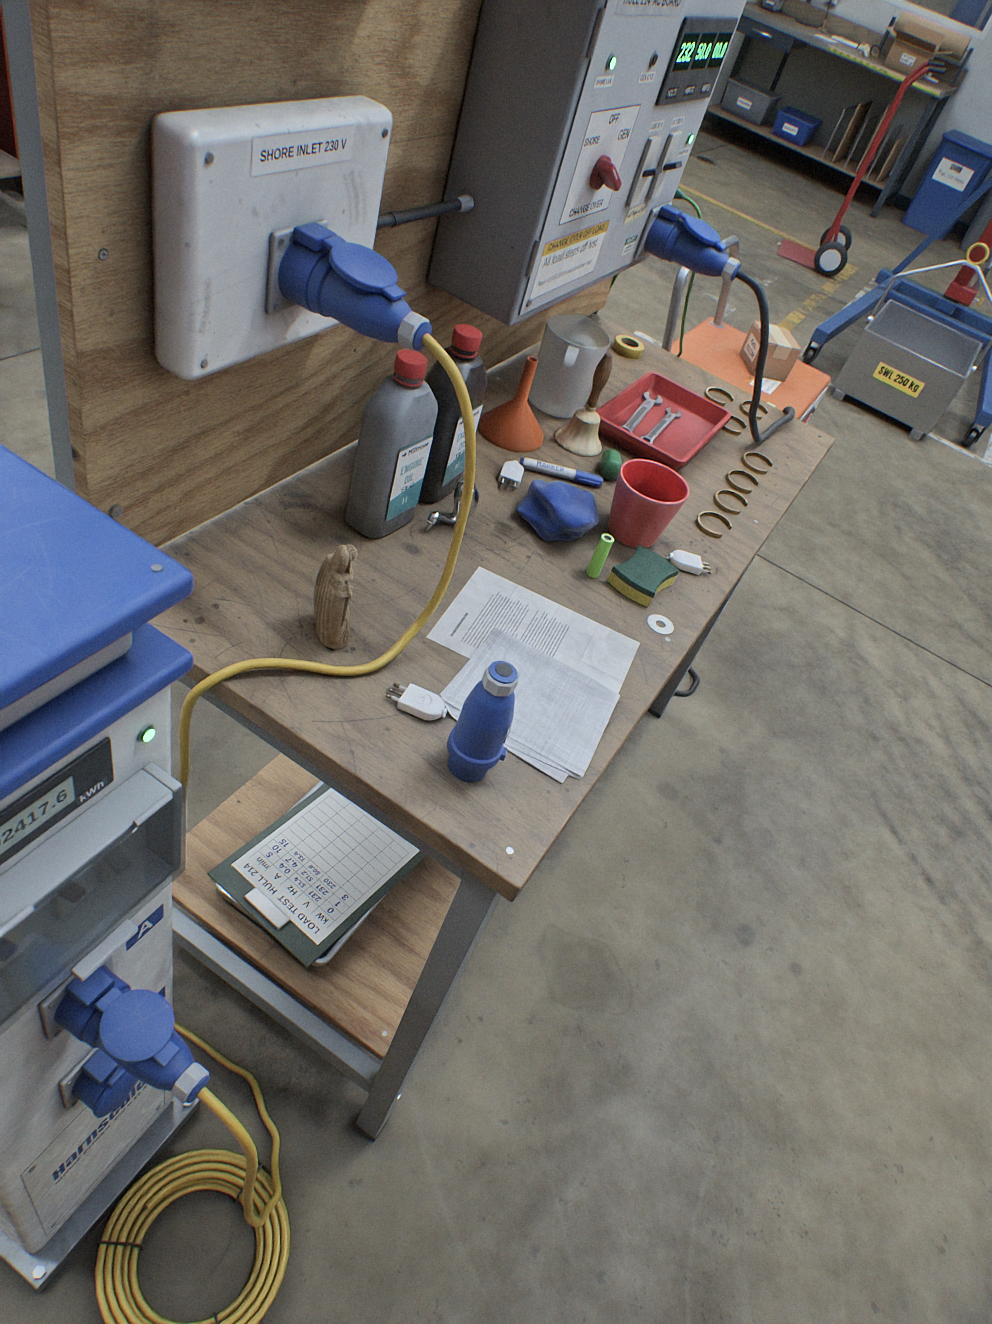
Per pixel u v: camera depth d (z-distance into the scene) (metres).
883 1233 1.556
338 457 1.257
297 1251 1.308
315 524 1.139
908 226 7.128
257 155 0.749
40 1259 1.199
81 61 0.628
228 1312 1.221
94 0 0.613
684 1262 1.438
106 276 0.745
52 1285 1.207
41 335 0.788
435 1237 1.368
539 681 1.041
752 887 2.013
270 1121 1.405
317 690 0.947
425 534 1.187
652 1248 1.440
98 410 0.817
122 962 0.913
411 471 1.111
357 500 1.118
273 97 0.795
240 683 0.925
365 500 1.110
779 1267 1.472
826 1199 1.571
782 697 2.518
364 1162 1.413
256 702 0.913
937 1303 1.500
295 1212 1.341
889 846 2.221
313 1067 1.492
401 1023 1.153
